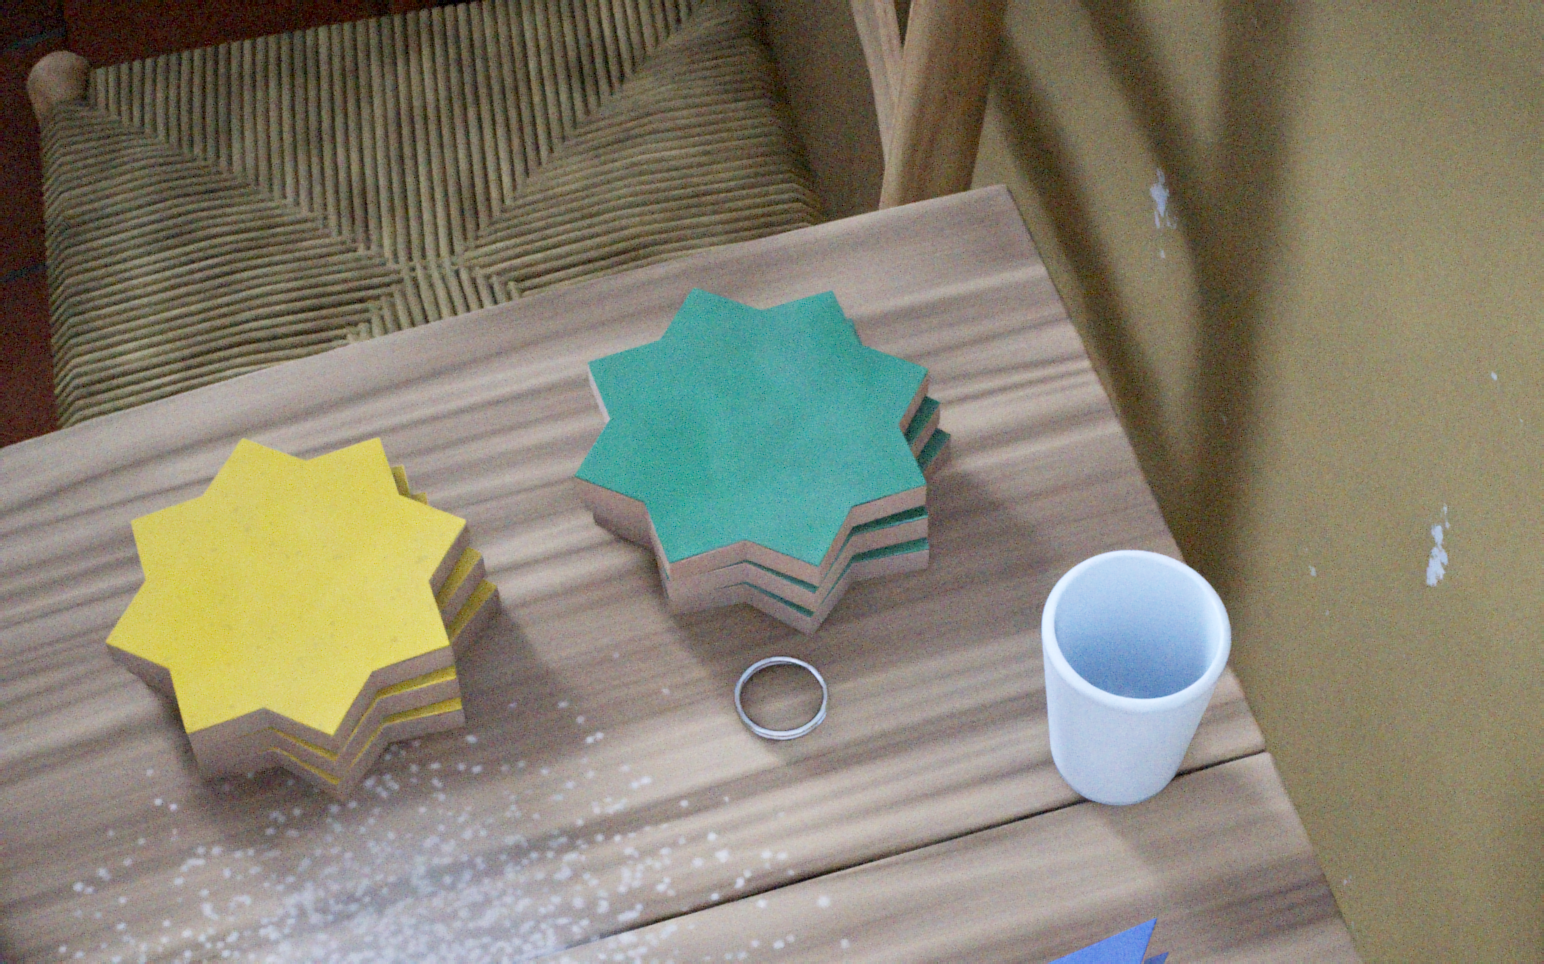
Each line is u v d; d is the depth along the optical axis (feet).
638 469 2.282
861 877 2.226
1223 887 2.226
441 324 2.479
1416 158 2.466
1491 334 2.431
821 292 2.498
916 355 2.465
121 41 6.236
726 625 2.332
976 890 2.222
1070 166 3.585
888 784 2.264
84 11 6.289
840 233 2.531
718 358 2.336
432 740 2.279
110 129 4.151
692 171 4.082
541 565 2.358
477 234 4.049
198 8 6.285
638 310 2.487
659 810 2.251
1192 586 2.132
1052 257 3.808
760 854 2.234
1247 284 3.048
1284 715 3.391
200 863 2.226
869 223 2.537
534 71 4.177
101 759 2.270
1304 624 3.213
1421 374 2.628
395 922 2.204
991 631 2.332
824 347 2.342
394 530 2.254
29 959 2.185
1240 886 2.226
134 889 2.215
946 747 2.281
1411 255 2.556
